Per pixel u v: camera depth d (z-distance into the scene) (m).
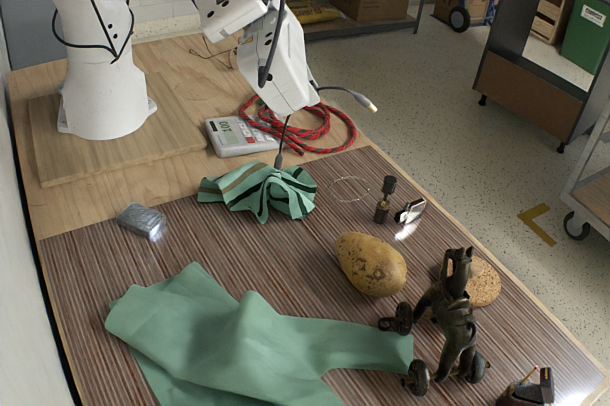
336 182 0.818
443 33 3.423
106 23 0.710
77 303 0.586
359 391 0.543
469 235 0.760
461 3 3.404
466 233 0.762
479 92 2.772
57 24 1.637
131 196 0.746
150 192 0.757
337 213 0.762
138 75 0.833
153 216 0.696
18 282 0.411
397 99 2.578
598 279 1.737
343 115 0.967
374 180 0.833
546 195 2.100
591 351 1.480
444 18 3.600
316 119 0.960
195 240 0.690
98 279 0.619
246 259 0.675
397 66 2.887
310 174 0.827
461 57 3.129
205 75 1.051
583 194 1.801
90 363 0.528
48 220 0.688
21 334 0.330
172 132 0.860
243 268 0.662
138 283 0.623
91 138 0.820
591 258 1.822
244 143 0.848
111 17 0.710
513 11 2.366
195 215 0.727
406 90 2.668
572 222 1.858
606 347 1.494
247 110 0.960
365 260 0.618
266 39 0.486
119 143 0.822
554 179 2.203
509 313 0.646
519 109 2.405
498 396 0.548
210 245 0.686
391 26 3.182
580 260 1.807
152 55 1.105
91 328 0.563
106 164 0.777
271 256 0.683
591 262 1.804
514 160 2.278
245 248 0.689
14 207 0.585
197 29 3.012
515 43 2.598
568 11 3.449
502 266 0.716
